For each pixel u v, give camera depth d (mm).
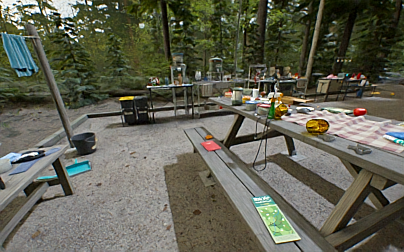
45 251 966
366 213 1174
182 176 1634
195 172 1696
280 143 2330
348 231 654
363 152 589
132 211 1225
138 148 2263
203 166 1802
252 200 761
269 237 596
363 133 785
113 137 2672
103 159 1984
